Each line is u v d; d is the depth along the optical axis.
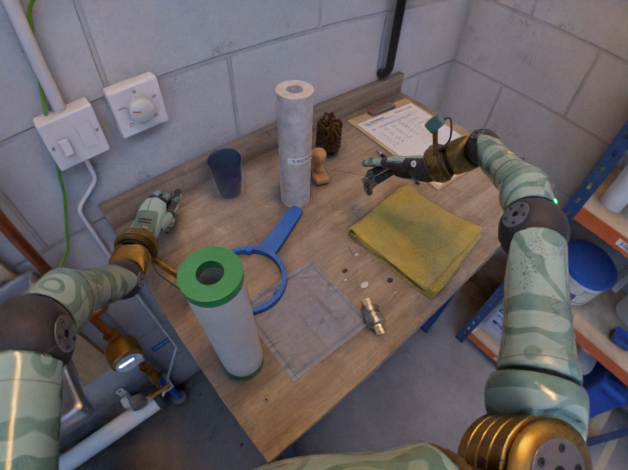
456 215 0.725
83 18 0.427
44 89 0.434
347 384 0.515
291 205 0.723
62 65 0.446
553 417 0.228
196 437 1.208
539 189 0.355
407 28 0.909
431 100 1.257
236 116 0.729
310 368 0.526
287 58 0.719
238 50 0.631
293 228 0.694
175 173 0.690
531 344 0.261
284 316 0.577
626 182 0.747
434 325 1.537
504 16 0.971
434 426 1.275
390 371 1.403
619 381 1.028
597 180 0.751
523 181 0.369
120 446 1.161
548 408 0.226
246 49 0.641
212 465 1.154
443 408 1.317
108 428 1.002
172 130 0.646
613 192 0.786
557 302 0.277
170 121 0.631
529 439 0.213
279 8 0.627
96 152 0.534
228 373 0.506
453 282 0.635
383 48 0.899
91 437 0.981
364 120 0.931
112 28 0.462
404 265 0.636
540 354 0.250
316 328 0.567
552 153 1.083
